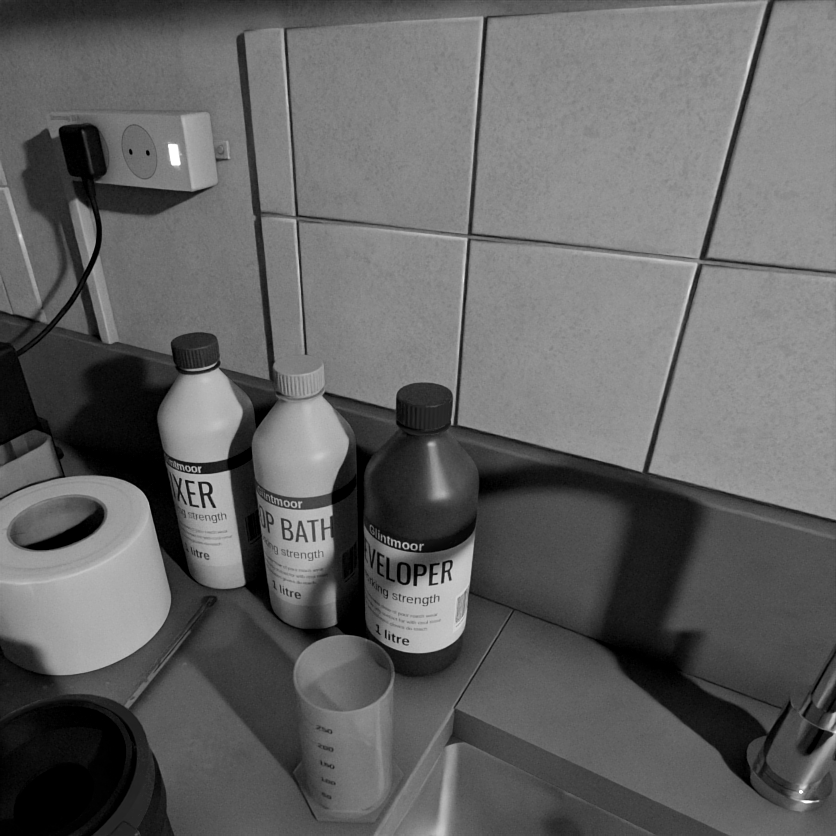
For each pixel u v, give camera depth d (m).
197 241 0.632
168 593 0.632
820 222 0.370
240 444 0.573
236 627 0.612
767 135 0.364
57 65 0.619
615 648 0.573
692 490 0.480
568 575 0.562
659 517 0.492
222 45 0.519
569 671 0.555
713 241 0.402
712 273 0.411
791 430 0.430
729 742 0.495
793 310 0.397
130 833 0.313
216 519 0.601
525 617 0.608
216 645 0.594
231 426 0.559
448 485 0.455
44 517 0.606
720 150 0.379
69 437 0.897
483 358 0.524
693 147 0.385
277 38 0.487
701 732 0.503
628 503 0.500
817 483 0.437
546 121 0.419
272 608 0.621
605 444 0.504
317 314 0.591
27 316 0.839
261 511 0.553
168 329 0.715
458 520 0.468
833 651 0.403
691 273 0.417
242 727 0.522
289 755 0.500
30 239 0.768
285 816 0.461
